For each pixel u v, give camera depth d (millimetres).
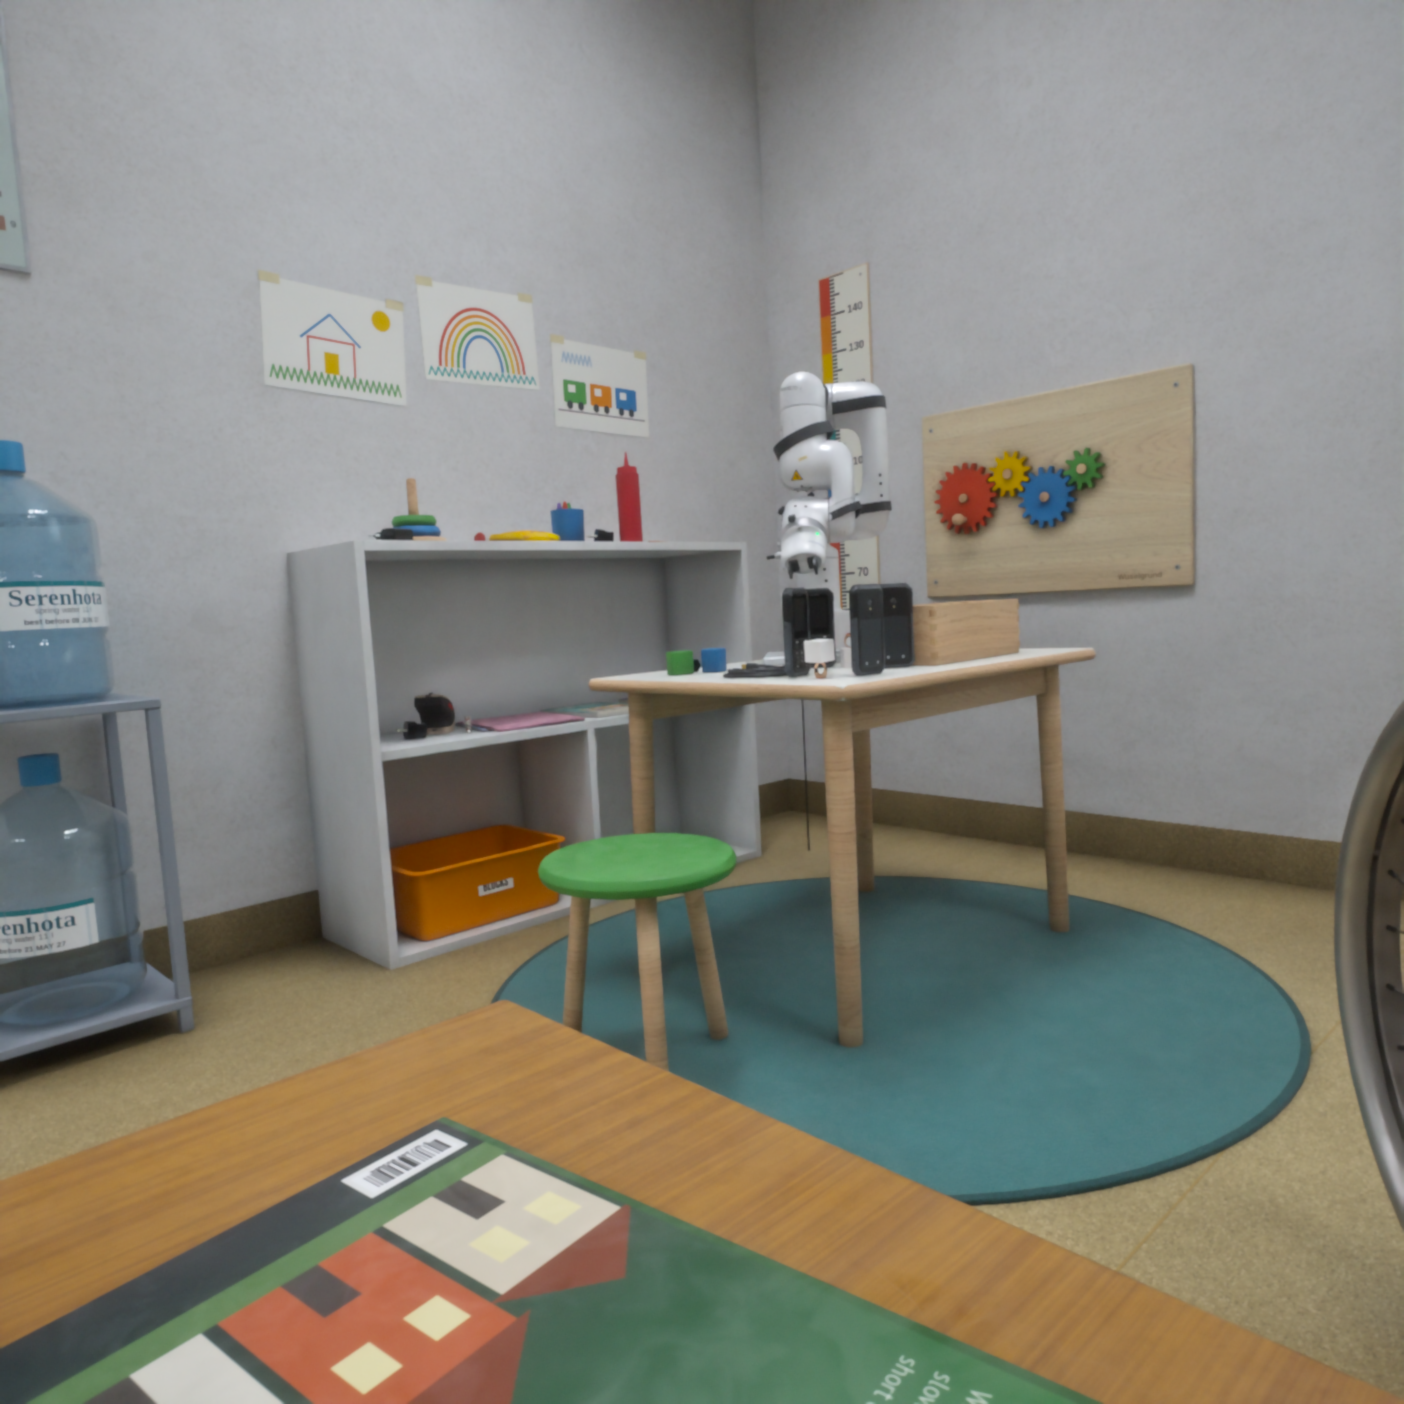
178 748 1866
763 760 2969
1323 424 1946
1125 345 2199
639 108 2566
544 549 2052
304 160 1989
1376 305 1865
